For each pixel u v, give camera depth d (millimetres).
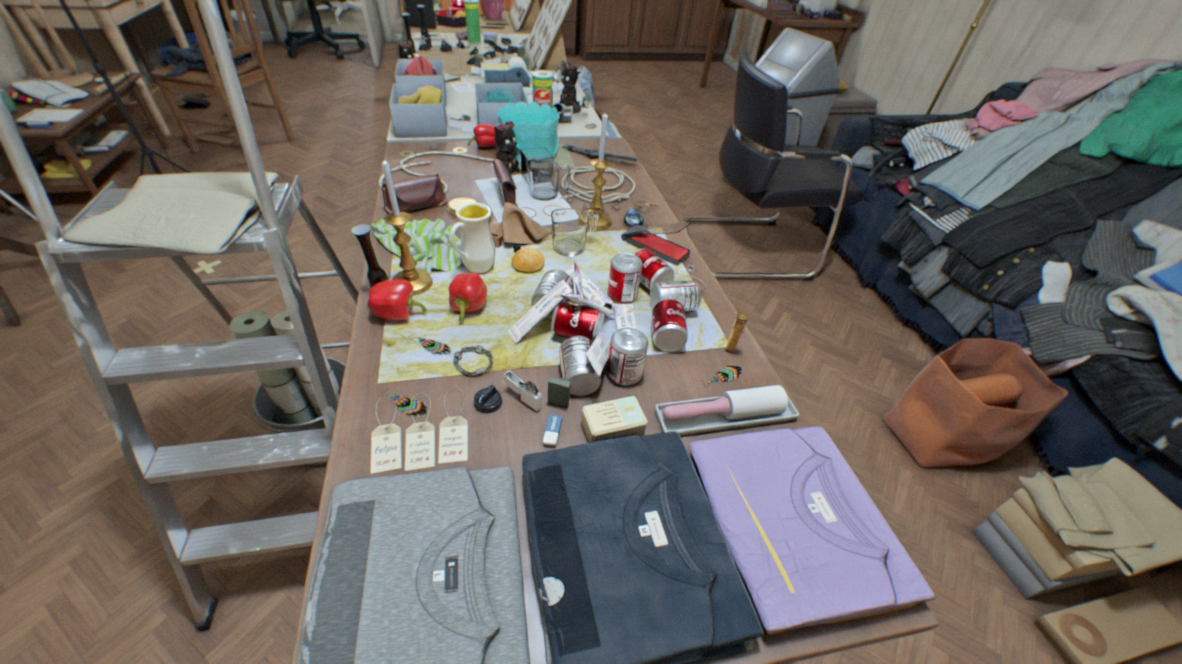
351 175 3010
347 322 2078
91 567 1334
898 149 2459
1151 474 1434
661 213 1362
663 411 820
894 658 1285
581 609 588
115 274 2217
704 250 2631
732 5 4210
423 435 798
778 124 1965
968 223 1914
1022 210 1834
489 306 1037
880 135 2457
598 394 882
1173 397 1388
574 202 1378
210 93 2798
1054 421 1674
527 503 683
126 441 1008
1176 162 1725
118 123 3196
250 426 1683
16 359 1835
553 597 597
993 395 1616
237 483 1531
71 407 1697
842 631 624
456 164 1507
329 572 625
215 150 3148
